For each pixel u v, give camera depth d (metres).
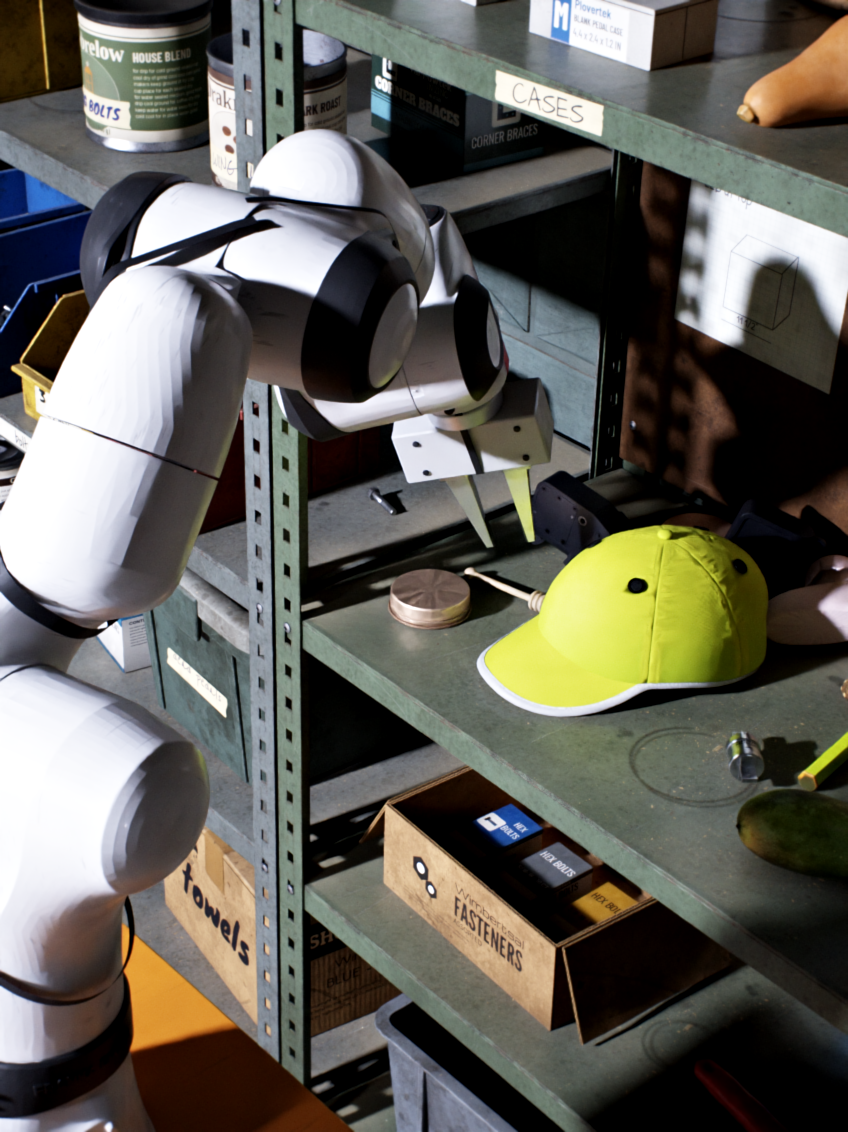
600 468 2.232
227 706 2.238
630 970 1.974
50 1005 1.283
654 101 1.441
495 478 2.224
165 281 1.218
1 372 2.349
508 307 2.332
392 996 2.503
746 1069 1.933
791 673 1.916
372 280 1.269
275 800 2.125
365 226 1.358
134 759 1.170
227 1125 1.448
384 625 1.972
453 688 1.884
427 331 1.662
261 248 1.280
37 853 1.185
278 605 1.995
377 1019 2.218
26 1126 1.314
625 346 2.176
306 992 2.274
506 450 1.845
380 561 2.084
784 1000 2.011
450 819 2.163
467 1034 1.984
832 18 1.608
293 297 1.270
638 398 2.185
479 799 2.178
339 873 2.156
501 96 1.523
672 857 1.685
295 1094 1.473
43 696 1.206
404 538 2.112
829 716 1.859
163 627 2.301
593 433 2.213
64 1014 1.291
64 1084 1.310
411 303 1.299
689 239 2.054
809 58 1.383
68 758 1.172
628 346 2.172
